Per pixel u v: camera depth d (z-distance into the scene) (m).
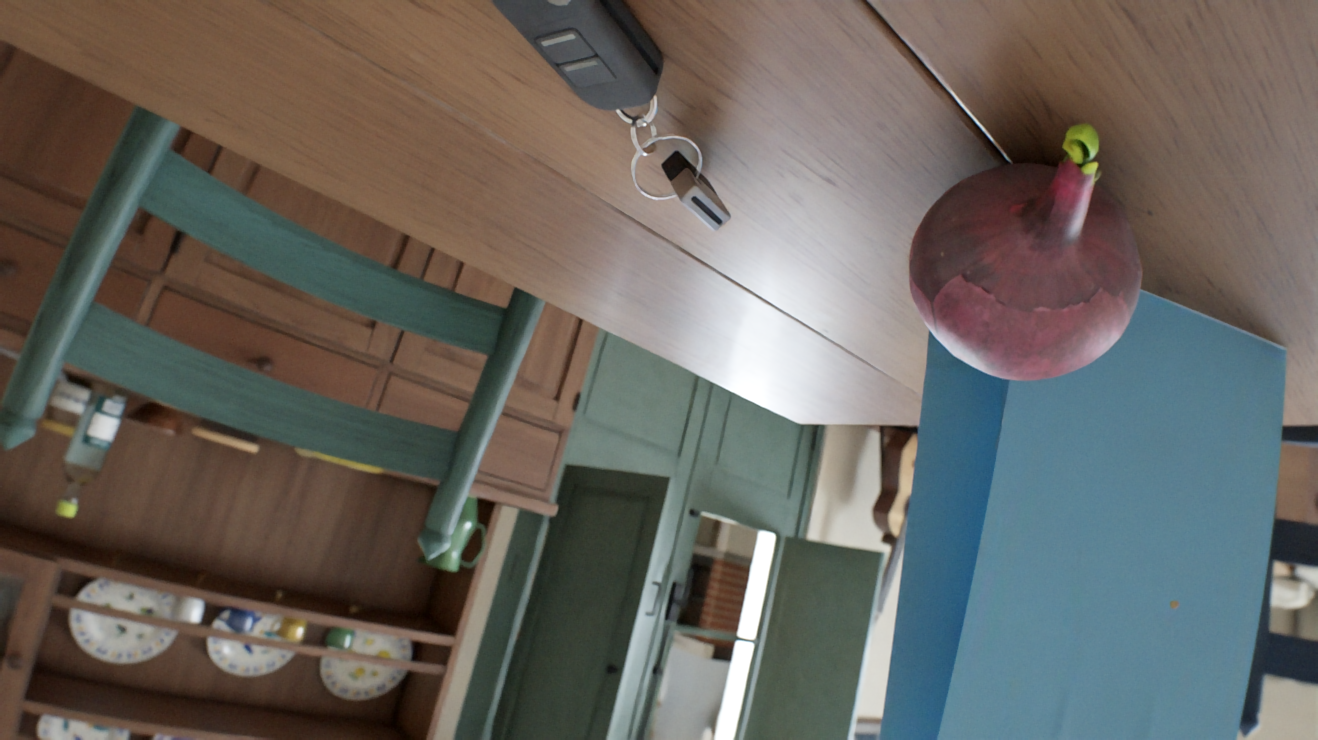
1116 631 0.266
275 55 0.283
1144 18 0.166
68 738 1.401
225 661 1.639
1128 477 0.276
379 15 0.244
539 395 1.745
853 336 0.429
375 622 1.694
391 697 1.899
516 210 0.376
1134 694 0.263
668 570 2.602
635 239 0.373
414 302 0.665
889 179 0.266
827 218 0.305
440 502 0.679
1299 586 2.498
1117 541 0.271
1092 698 0.260
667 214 0.337
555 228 0.385
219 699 1.629
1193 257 0.257
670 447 2.652
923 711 0.286
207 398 0.567
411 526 1.973
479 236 0.424
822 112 0.239
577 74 0.227
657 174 0.305
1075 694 0.259
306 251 0.606
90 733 1.425
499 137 0.310
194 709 1.520
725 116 0.254
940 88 0.215
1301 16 0.148
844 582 2.654
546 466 1.767
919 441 0.332
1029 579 0.262
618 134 0.283
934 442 0.327
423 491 2.001
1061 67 0.191
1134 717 0.262
